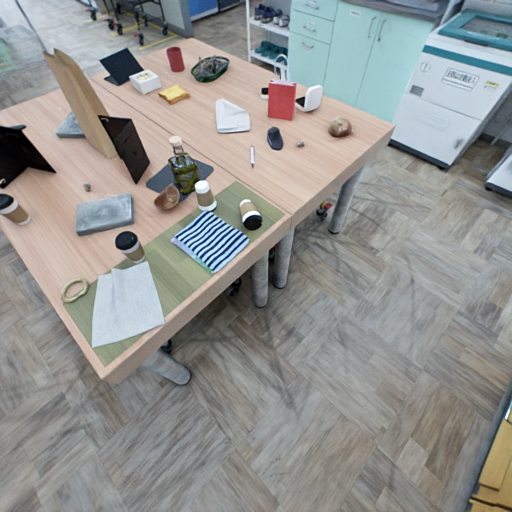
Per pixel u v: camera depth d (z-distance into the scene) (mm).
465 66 1706
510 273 1687
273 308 1598
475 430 1256
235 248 879
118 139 922
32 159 1084
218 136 1224
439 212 1967
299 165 1106
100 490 1171
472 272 1697
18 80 3170
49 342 1518
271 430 1270
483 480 1102
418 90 1953
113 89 1475
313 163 1111
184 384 1383
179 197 976
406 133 2192
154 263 865
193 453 1230
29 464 1227
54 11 4367
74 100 1014
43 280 842
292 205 988
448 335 1490
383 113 2324
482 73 1673
